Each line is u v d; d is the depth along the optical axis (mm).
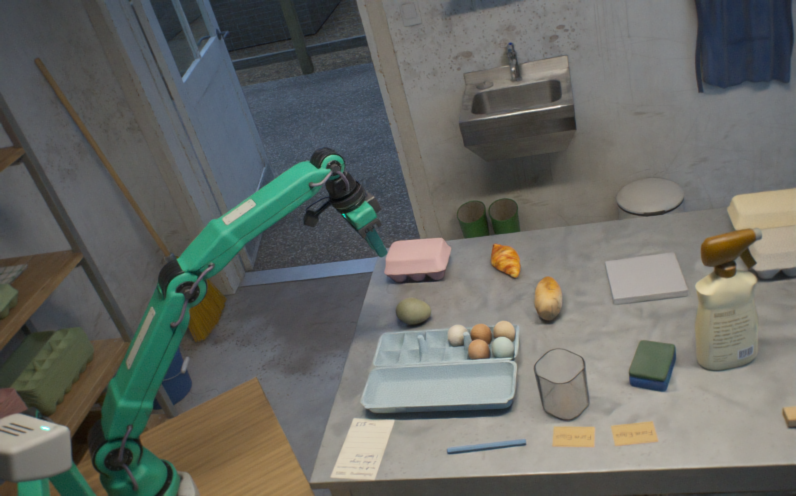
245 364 3133
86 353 2448
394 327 1630
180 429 1691
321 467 1332
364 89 5760
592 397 1320
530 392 1366
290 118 5598
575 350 1432
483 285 1684
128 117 3183
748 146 2852
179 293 1275
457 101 2923
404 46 2831
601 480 1203
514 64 2673
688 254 1602
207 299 3418
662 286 1504
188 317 1298
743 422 1198
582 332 1471
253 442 1598
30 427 767
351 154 4749
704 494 1280
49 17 2931
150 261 3394
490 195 3136
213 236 1288
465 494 1273
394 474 1278
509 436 1289
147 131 3194
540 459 1232
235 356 3198
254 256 3850
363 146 4813
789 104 2740
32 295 2172
